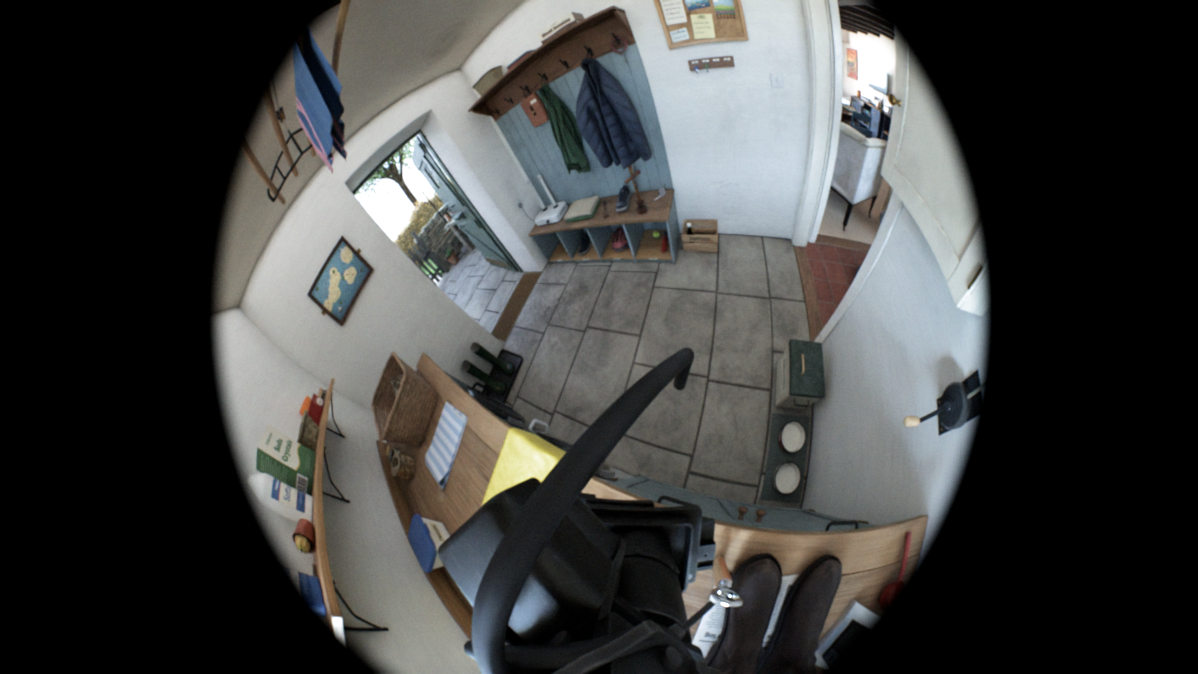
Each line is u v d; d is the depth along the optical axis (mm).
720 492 890
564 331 1933
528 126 1582
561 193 2141
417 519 379
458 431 639
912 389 175
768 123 912
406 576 239
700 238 1684
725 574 178
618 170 1719
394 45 323
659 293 1746
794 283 1276
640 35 799
